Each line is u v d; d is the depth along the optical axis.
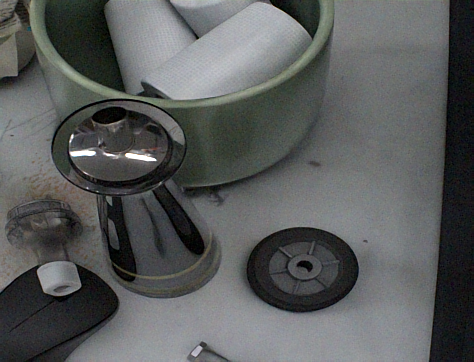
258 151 0.418
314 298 0.451
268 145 0.417
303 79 0.364
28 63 0.524
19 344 0.428
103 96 0.346
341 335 0.470
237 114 0.360
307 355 0.465
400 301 0.477
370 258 0.486
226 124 0.367
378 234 0.491
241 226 0.491
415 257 0.487
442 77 0.529
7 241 0.484
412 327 0.472
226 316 0.472
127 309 0.472
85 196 0.494
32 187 0.495
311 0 0.392
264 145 0.414
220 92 0.378
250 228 0.490
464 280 0.471
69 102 0.379
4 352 0.427
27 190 0.495
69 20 0.430
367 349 0.467
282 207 0.495
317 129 0.513
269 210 0.494
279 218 0.493
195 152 0.396
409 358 0.466
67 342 0.437
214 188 0.498
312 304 0.450
